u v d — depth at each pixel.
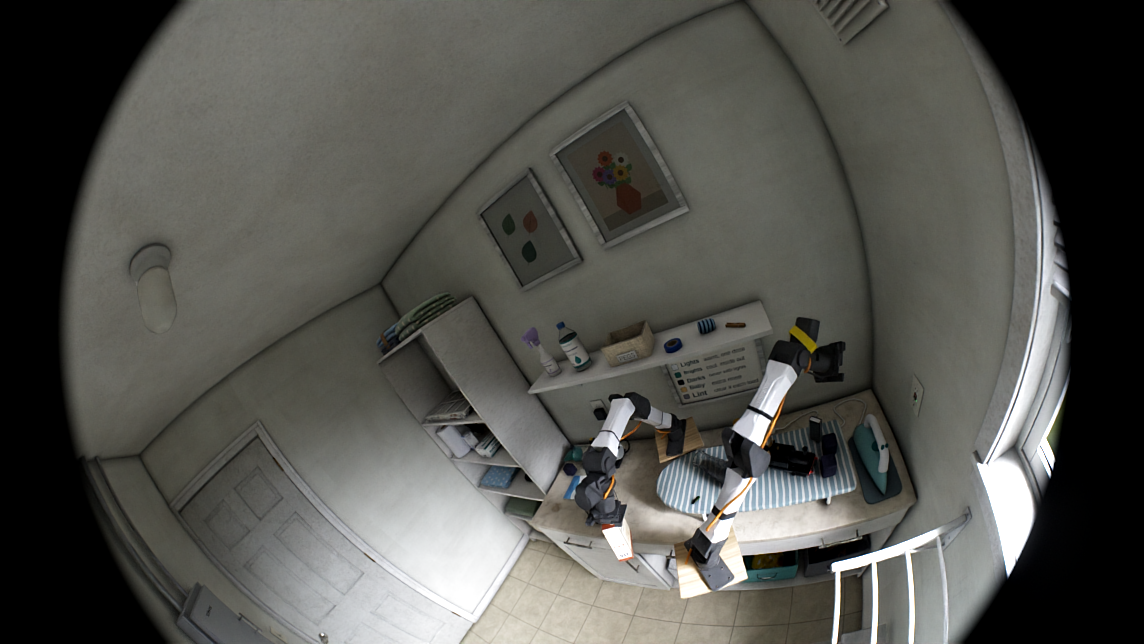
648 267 0.994
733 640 0.693
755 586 0.862
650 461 1.226
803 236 0.690
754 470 0.479
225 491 0.609
